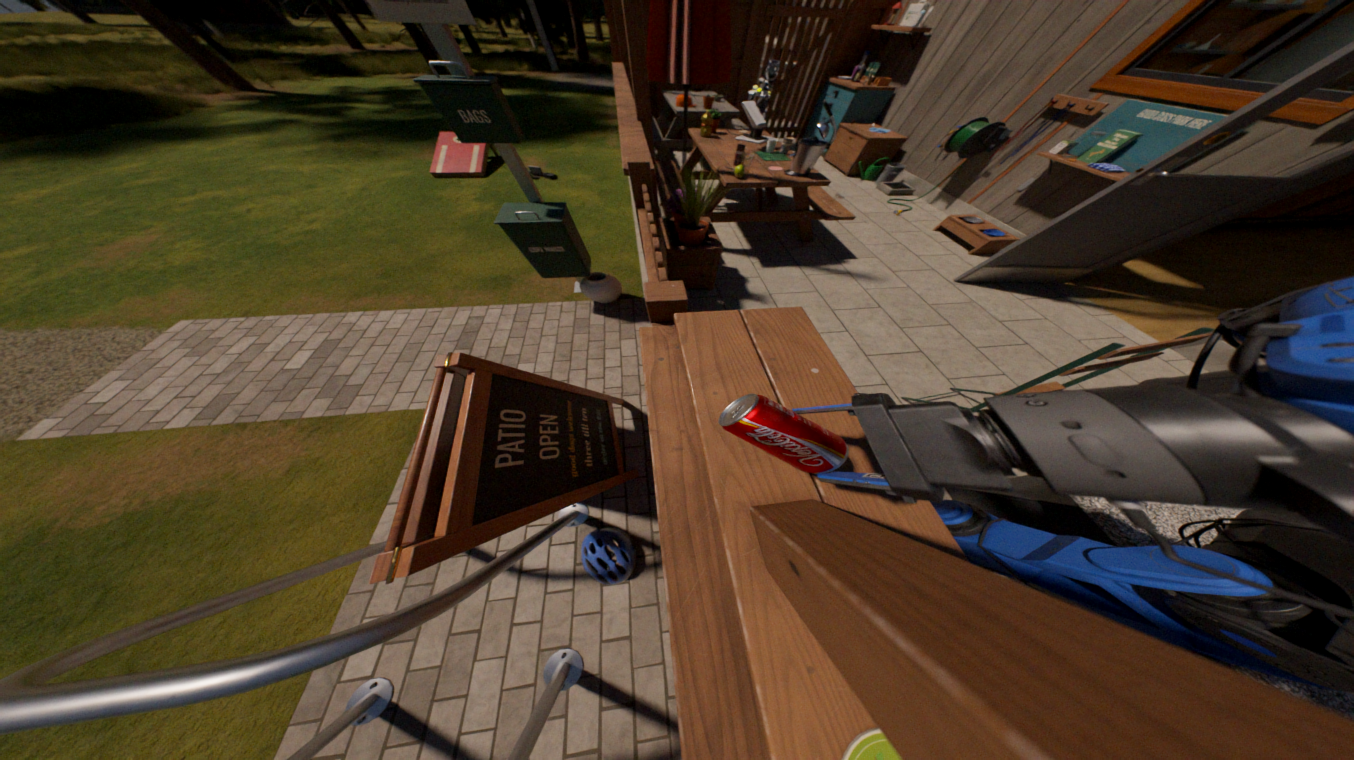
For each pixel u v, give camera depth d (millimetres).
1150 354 885
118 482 1156
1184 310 2062
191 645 873
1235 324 218
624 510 1140
